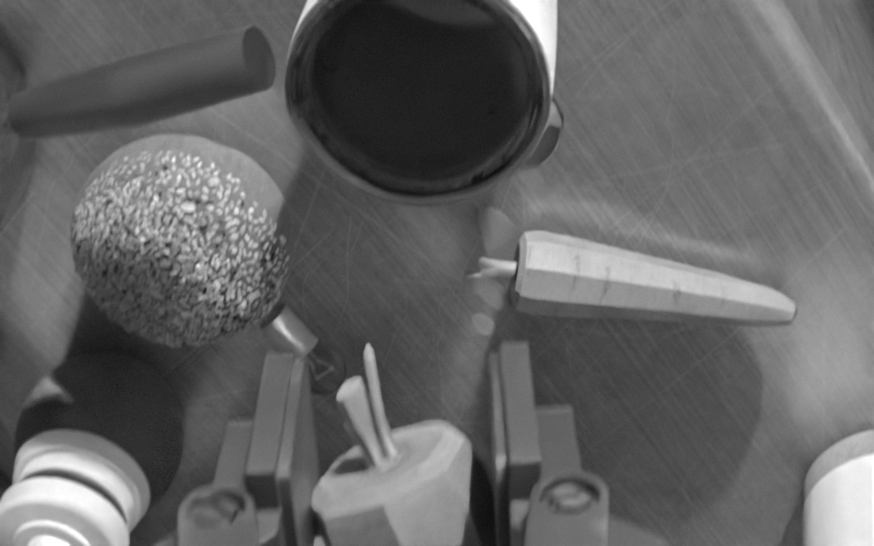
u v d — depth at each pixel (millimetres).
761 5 557
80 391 644
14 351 695
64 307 676
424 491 256
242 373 686
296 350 653
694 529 711
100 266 590
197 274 582
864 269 616
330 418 696
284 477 238
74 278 666
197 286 586
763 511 700
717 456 683
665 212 612
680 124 588
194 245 576
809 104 577
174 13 585
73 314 678
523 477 235
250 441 243
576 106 589
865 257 613
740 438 676
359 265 644
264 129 611
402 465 262
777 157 591
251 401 696
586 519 224
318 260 645
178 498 738
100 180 586
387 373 677
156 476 649
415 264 641
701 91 578
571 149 600
